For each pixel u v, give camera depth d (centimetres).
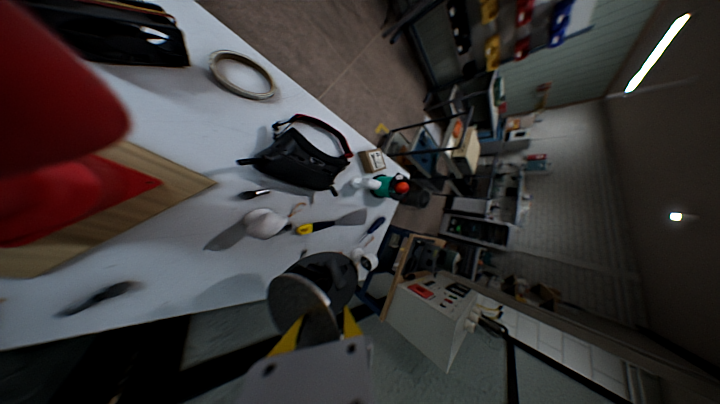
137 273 21.5
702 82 145.1
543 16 130.1
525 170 317.4
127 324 21.3
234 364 36.0
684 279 141.4
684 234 145.5
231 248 28.7
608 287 197.0
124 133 7.3
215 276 27.4
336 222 44.8
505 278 252.9
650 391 152.4
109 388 27.4
